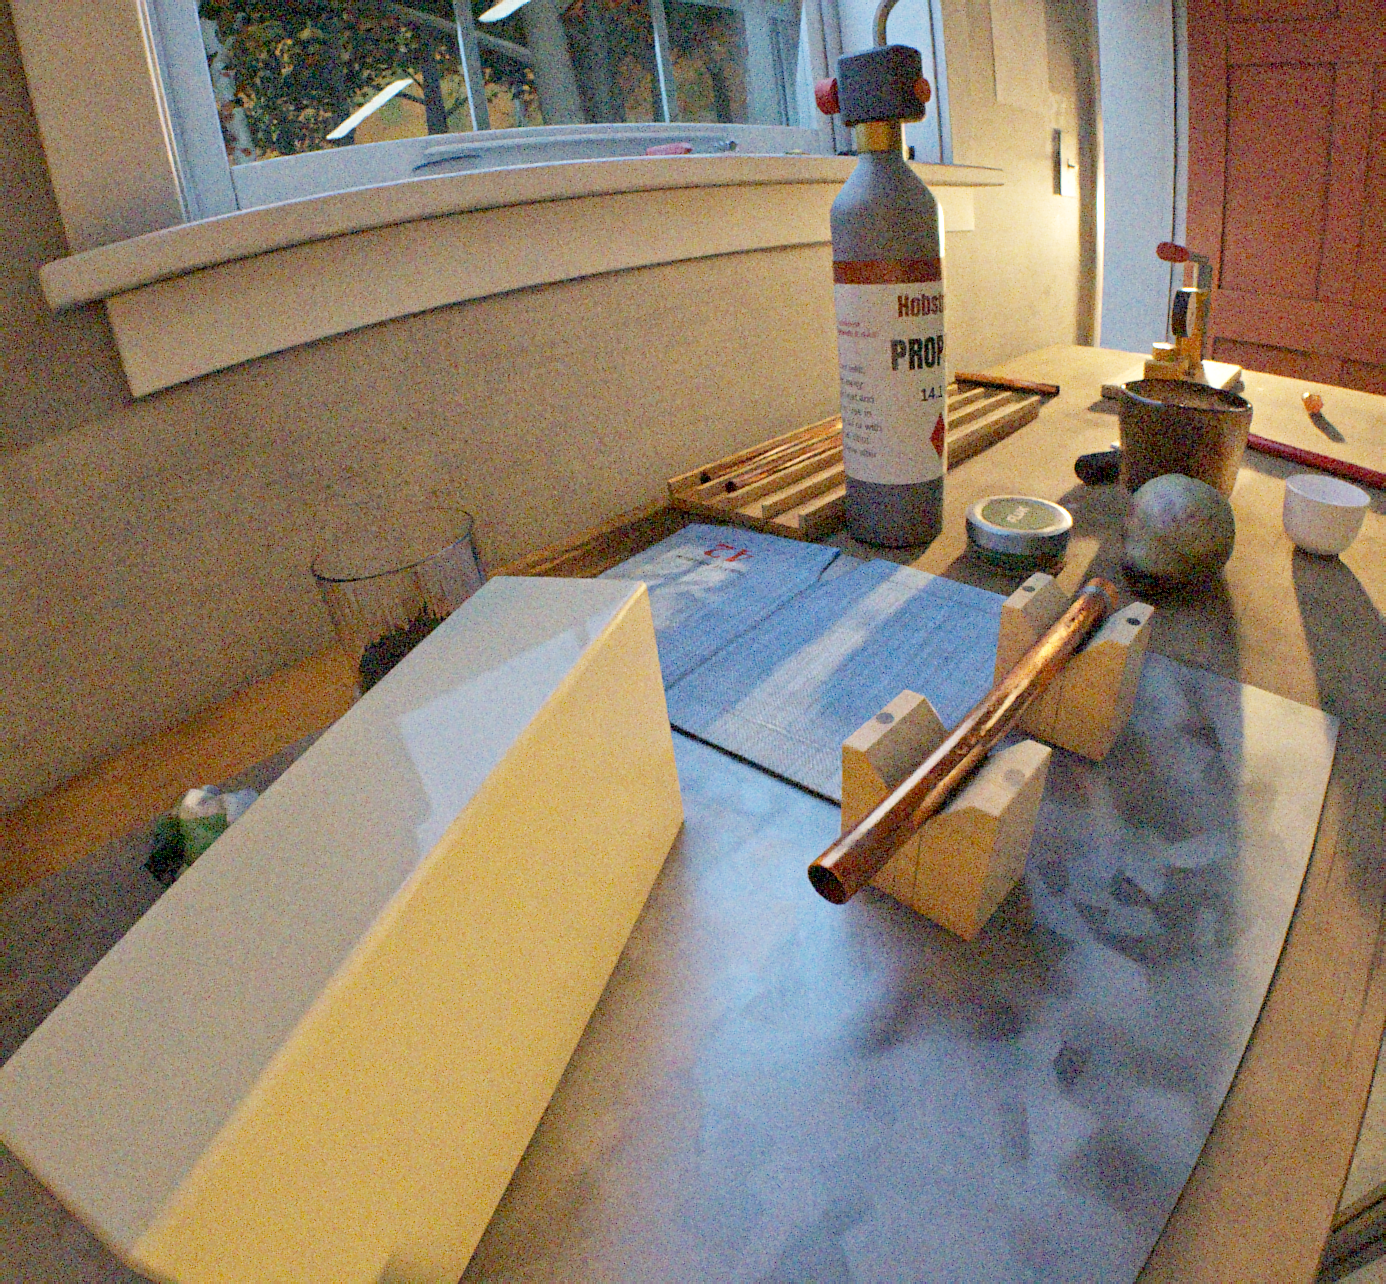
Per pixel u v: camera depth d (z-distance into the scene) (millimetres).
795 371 754
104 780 387
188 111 424
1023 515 466
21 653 363
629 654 244
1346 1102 153
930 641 400
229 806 322
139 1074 105
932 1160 175
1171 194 1660
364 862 152
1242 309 1641
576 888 217
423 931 148
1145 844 257
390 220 401
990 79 839
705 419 691
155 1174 89
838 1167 178
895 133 390
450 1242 154
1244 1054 177
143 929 137
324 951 131
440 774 176
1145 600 413
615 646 233
